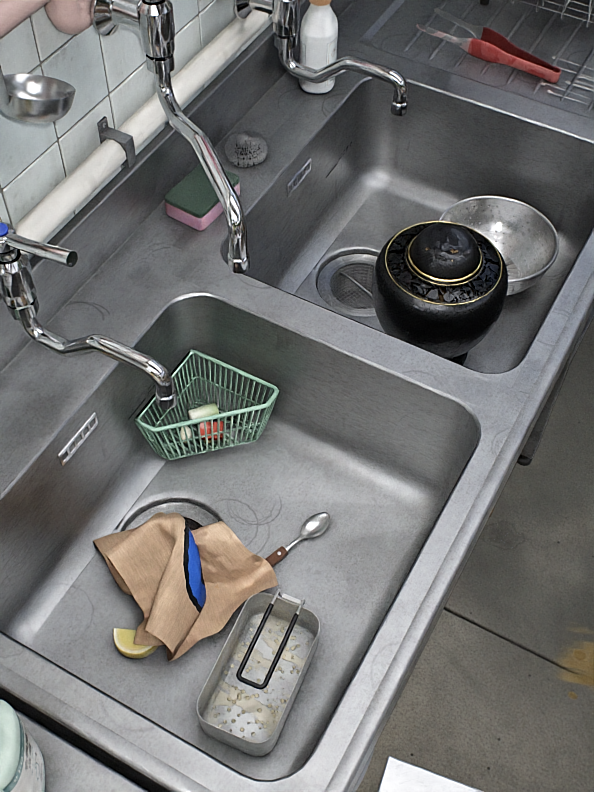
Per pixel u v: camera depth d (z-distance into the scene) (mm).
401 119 1570
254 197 1345
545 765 1711
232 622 1180
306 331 1197
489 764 1711
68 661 1147
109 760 914
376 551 1240
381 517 1270
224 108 1387
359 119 1561
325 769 880
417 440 1225
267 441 1341
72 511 1201
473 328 1258
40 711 911
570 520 2012
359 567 1226
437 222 1319
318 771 879
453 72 1538
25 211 1100
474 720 1758
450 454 1205
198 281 1247
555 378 1181
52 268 1162
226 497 1286
